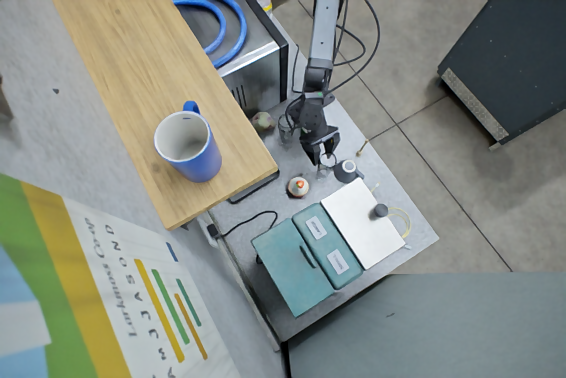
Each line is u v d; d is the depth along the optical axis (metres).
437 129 2.074
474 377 0.317
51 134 0.273
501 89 1.742
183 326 0.317
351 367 0.517
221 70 0.794
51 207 0.211
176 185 0.475
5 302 0.139
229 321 0.519
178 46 0.549
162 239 0.414
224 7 0.853
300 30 2.312
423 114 2.106
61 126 0.302
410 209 0.985
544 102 1.578
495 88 1.771
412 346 0.459
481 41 1.703
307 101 0.726
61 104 0.334
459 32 2.302
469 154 2.021
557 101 1.524
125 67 0.537
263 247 0.649
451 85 2.032
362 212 0.676
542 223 1.889
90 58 0.542
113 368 0.182
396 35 2.297
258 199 0.996
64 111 0.331
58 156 0.262
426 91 2.158
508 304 0.413
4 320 0.134
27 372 0.131
